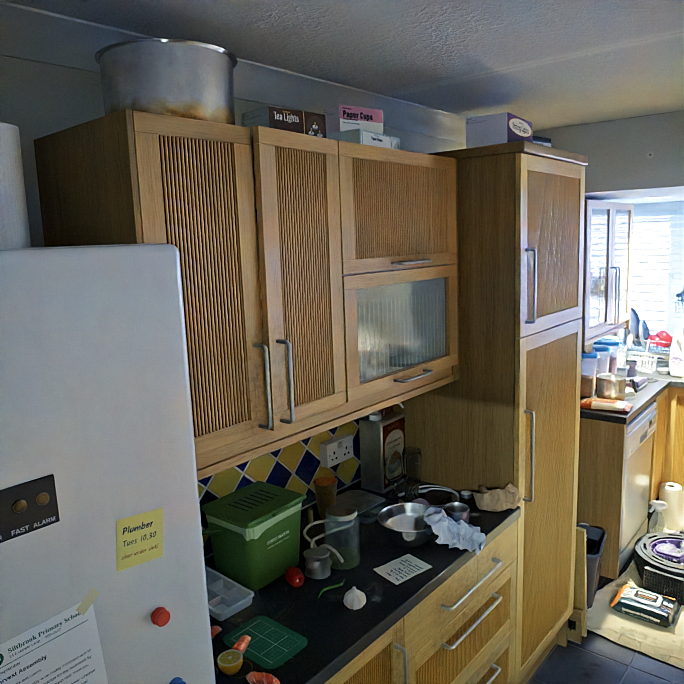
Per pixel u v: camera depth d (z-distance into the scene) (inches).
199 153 49.26
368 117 73.19
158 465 34.86
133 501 33.77
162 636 35.87
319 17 55.26
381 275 68.74
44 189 53.81
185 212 48.61
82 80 56.85
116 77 50.41
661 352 169.90
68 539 31.01
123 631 33.83
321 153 59.84
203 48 50.81
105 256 31.47
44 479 29.75
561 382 92.51
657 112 105.30
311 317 60.26
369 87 81.85
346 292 64.28
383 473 88.52
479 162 79.25
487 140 81.04
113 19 53.34
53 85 54.84
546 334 86.03
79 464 31.20
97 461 31.95
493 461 84.44
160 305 34.20
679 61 73.24
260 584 64.90
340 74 74.83
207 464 53.11
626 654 103.65
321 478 82.21
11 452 28.54
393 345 89.37
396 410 94.17
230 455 55.04
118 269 32.08
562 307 90.44
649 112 105.14
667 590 117.99
